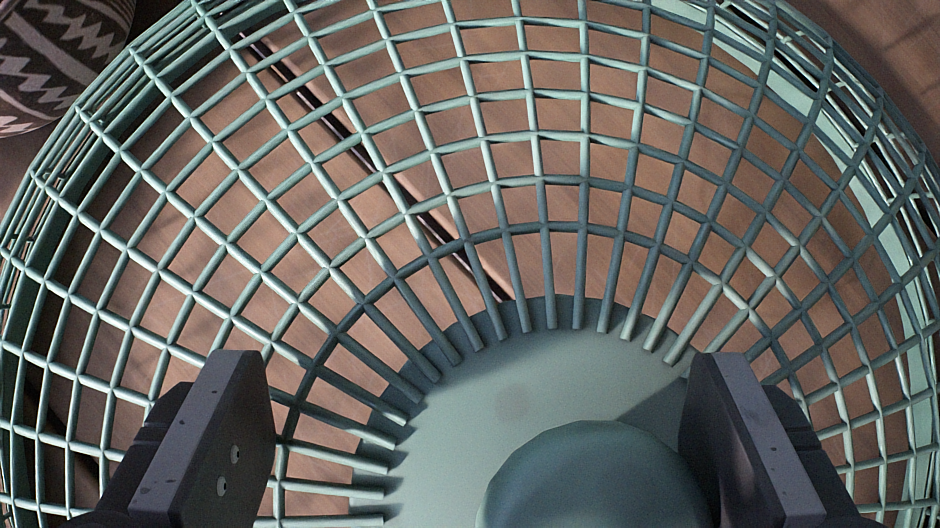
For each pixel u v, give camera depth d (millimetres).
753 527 83
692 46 276
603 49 273
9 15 187
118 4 232
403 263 260
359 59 267
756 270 268
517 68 270
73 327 249
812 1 282
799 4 282
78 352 249
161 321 252
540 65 271
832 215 272
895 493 262
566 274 263
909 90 281
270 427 116
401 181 264
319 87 265
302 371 253
